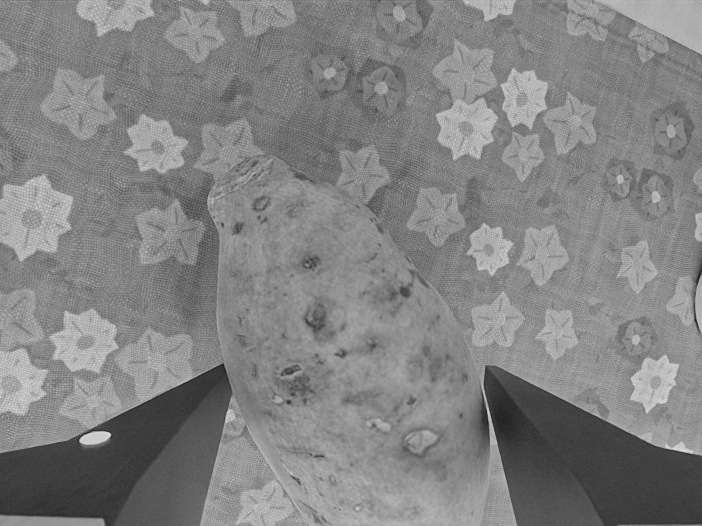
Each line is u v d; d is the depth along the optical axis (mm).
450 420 96
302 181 101
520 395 101
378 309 95
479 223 146
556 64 148
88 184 121
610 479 69
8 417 122
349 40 133
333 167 135
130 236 125
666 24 157
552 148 150
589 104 151
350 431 93
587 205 155
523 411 93
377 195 139
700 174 163
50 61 117
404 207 141
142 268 127
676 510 64
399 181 140
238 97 128
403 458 94
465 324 149
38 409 123
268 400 97
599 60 151
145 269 127
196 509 95
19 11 115
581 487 68
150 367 129
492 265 149
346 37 133
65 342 124
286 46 129
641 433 168
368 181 138
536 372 156
